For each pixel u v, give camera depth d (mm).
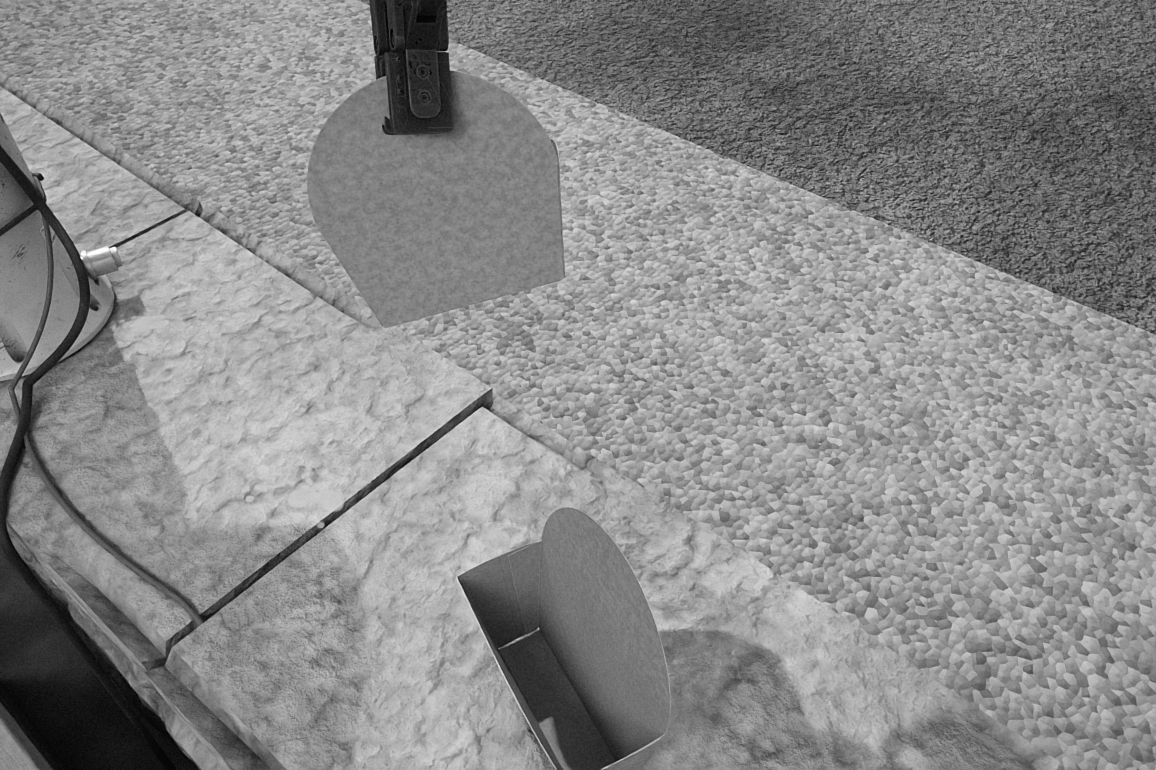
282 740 575
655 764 563
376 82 497
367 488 715
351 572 657
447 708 588
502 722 582
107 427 758
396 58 482
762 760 564
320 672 605
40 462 733
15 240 754
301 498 704
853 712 583
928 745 569
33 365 796
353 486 711
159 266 901
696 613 633
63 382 794
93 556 671
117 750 1189
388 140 515
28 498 709
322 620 631
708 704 589
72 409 773
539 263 568
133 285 882
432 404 768
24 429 749
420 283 567
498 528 683
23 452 741
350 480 715
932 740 571
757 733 575
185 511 697
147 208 969
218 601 646
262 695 595
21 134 1070
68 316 811
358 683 600
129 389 787
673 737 574
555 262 569
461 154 524
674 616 631
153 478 720
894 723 578
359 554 668
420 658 612
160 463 730
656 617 631
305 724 582
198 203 977
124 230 943
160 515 695
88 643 1242
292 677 603
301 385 786
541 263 568
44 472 721
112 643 903
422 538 677
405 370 796
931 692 598
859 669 603
